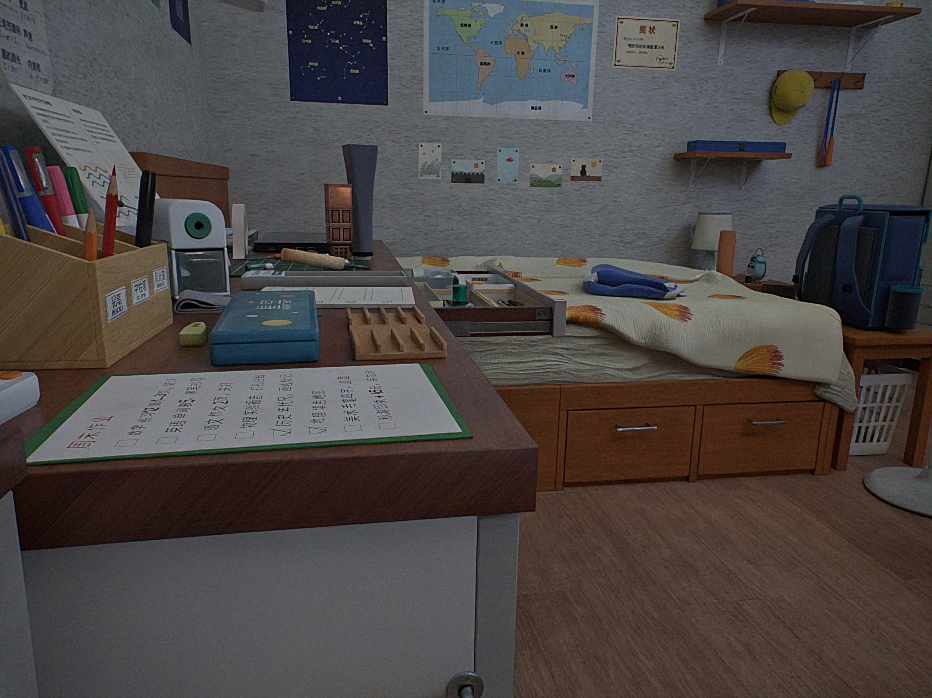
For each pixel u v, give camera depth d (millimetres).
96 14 1492
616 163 3064
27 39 1158
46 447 333
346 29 2734
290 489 330
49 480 309
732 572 1603
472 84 2870
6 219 1066
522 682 1230
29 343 469
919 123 3291
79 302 468
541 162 3000
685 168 3129
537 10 2851
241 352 491
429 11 2775
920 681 1268
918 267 2182
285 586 352
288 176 2821
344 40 2742
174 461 322
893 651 1347
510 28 2848
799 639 1371
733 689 1229
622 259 2886
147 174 580
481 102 2894
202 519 326
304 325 517
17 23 1126
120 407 393
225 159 2763
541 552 1667
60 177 556
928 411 2218
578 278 2637
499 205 3010
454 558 367
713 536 1765
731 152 2942
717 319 1995
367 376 466
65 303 467
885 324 2182
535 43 2880
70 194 583
